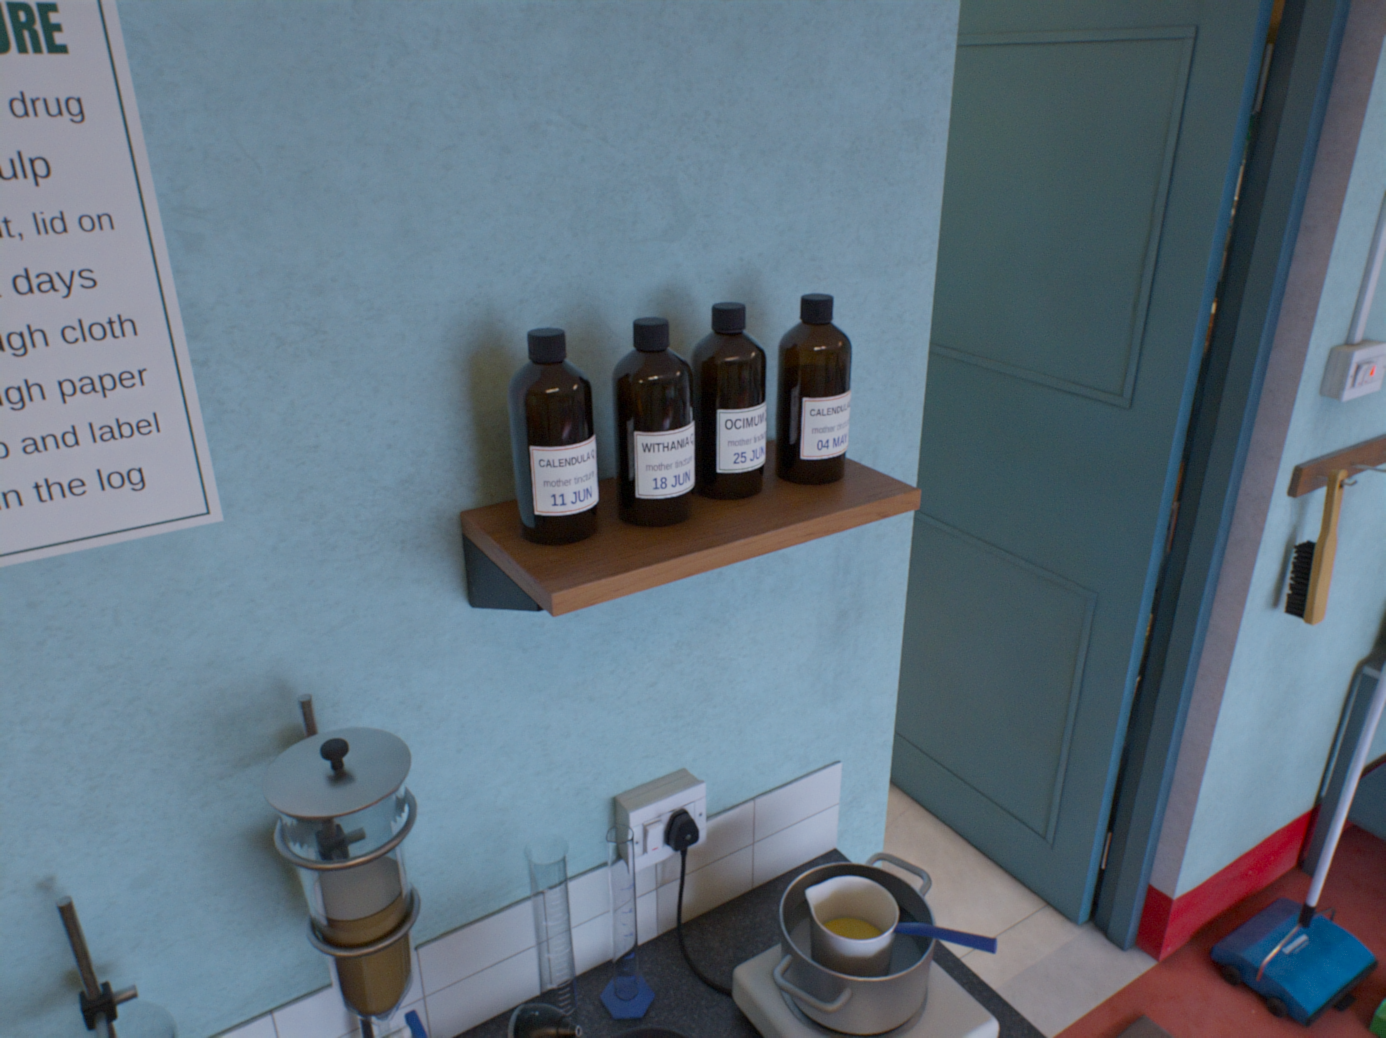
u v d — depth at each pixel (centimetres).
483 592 94.4
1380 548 216.6
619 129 91.1
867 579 130.1
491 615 101.2
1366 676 229.2
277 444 84.2
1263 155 167.8
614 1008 119.4
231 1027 101.0
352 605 92.7
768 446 111.0
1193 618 196.6
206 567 84.5
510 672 104.8
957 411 232.2
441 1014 114.6
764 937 130.0
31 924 86.6
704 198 98.3
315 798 77.5
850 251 110.3
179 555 83.0
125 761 86.3
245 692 90.0
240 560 85.8
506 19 82.6
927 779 270.9
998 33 200.5
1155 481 193.3
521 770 110.0
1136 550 200.3
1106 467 201.8
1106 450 201.0
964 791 259.4
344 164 79.7
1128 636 206.4
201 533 83.3
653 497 90.1
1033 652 229.1
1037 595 224.3
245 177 76.3
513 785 110.1
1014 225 207.5
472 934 113.0
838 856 143.4
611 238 94.3
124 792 87.1
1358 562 212.8
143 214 73.2
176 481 80.6
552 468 85.0
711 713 122.9
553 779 112.9
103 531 78.9
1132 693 212.4
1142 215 183.5
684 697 119.5
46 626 79.3
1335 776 240.4
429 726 101.7
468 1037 116.8
